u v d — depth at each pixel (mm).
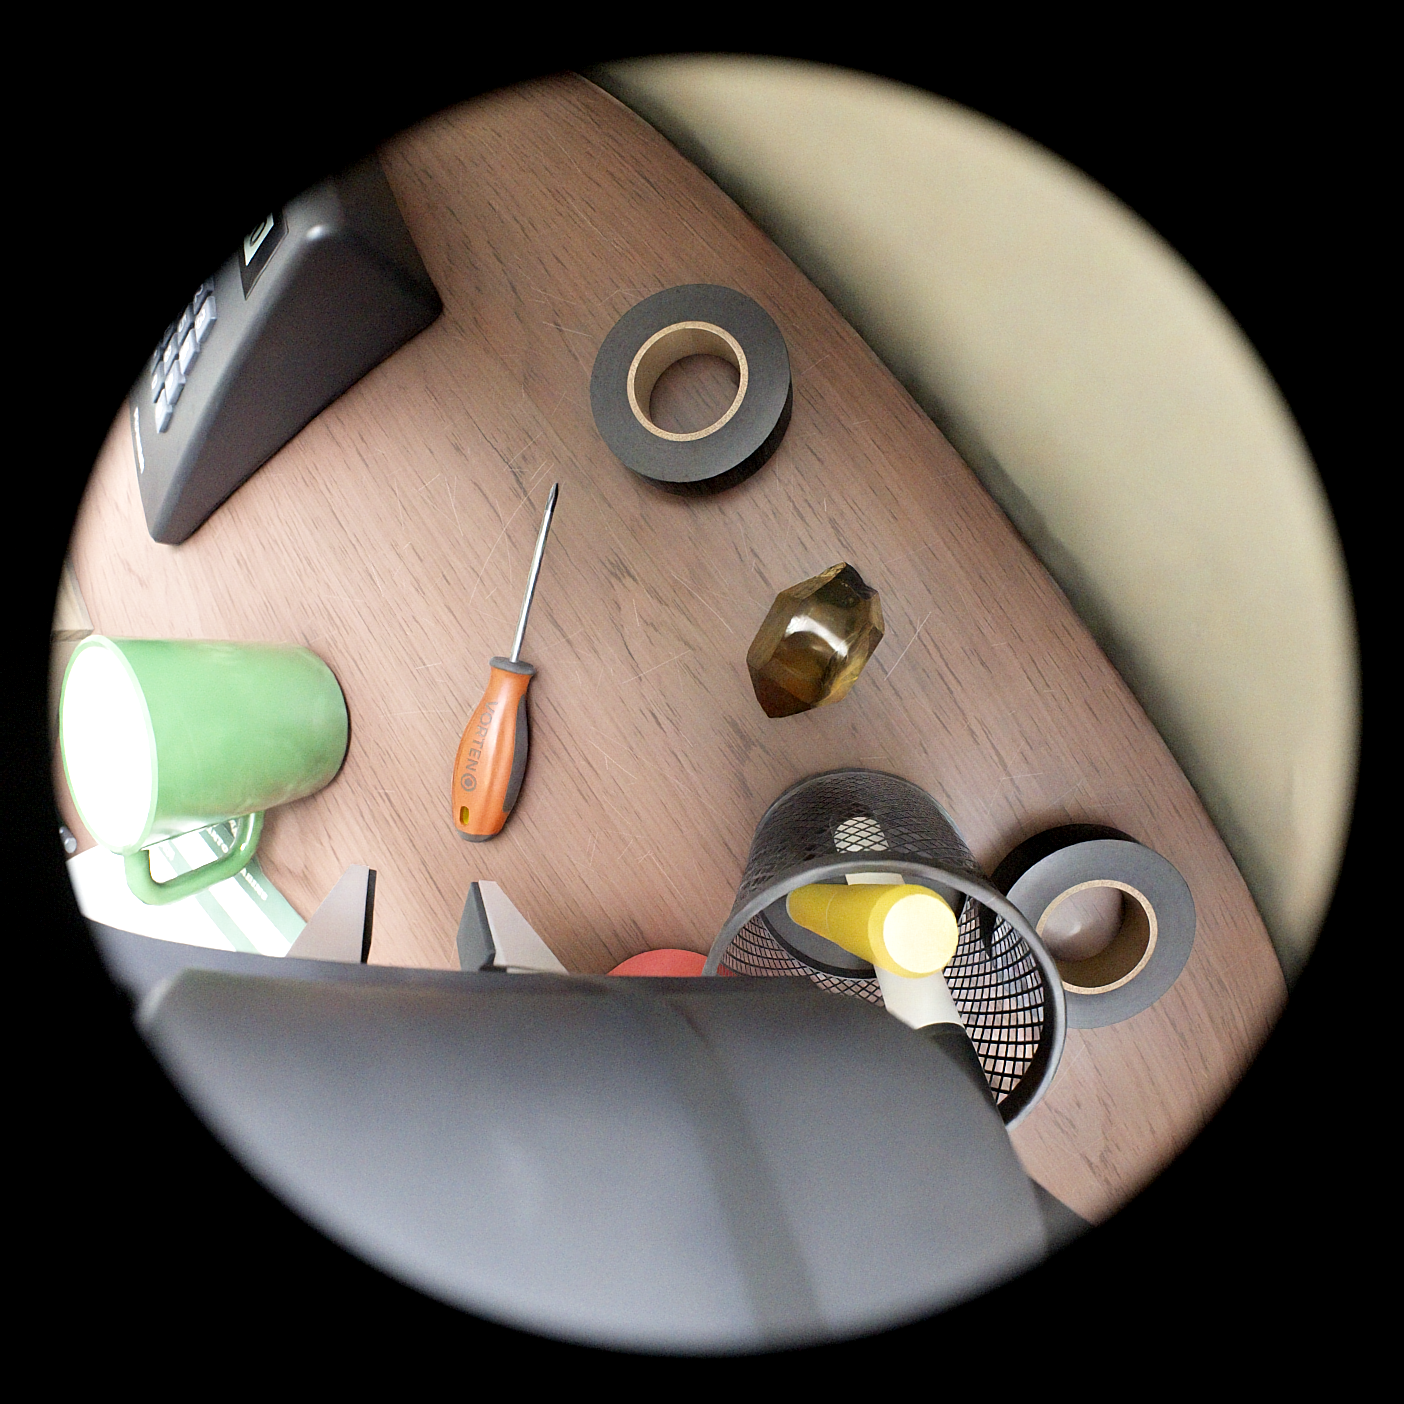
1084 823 196
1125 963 184
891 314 191
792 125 148
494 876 247
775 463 207
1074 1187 207
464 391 229
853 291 203
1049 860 182
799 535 208
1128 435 127
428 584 241
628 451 198
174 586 275
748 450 190
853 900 120
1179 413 106
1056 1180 209
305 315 189
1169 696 192
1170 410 108
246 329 182
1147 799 191
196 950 55
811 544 207
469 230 222
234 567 264
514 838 243
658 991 82
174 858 292
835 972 213
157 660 175
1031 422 162
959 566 197
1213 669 155
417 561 241
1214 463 106
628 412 197
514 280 220
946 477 195
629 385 196
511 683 217
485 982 71
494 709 216
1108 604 193
